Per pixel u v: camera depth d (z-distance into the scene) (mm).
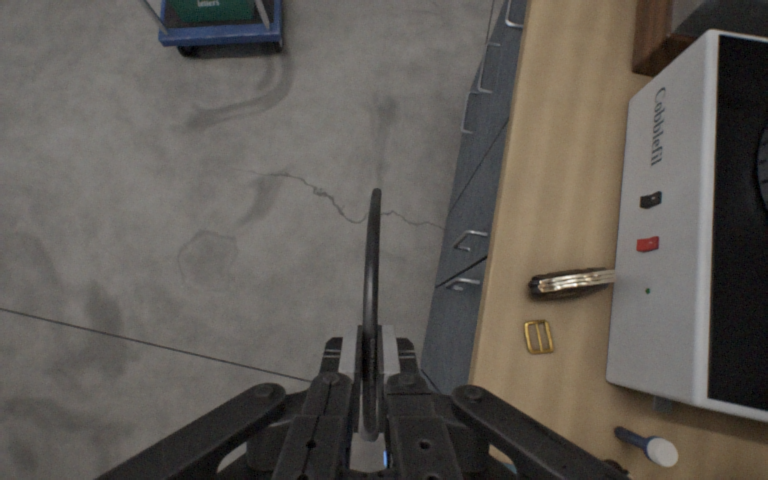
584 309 554
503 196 593
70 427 1369
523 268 568
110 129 1620
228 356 1414
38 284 1482
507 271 568
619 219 577
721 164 427
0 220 1540
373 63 1670
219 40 1538
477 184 917
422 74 1654
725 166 427
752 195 419
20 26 1738
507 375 536
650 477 506
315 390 110
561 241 576
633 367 478
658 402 524
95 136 1614
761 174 415
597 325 549
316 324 1434
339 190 1546
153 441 1355
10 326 1449
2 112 1645
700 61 472
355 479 82
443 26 1705
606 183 595
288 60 1679
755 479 504
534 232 580
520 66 650
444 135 1591
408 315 1436
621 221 570
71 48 1709
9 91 1667
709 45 465
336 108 1626
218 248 1502
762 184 413
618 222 581
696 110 461
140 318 1448
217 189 1555
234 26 1527
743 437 515
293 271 1478
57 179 1575
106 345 1429
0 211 1549
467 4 1728
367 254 160
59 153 1600
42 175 1580
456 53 1674
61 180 1574
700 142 443
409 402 105
